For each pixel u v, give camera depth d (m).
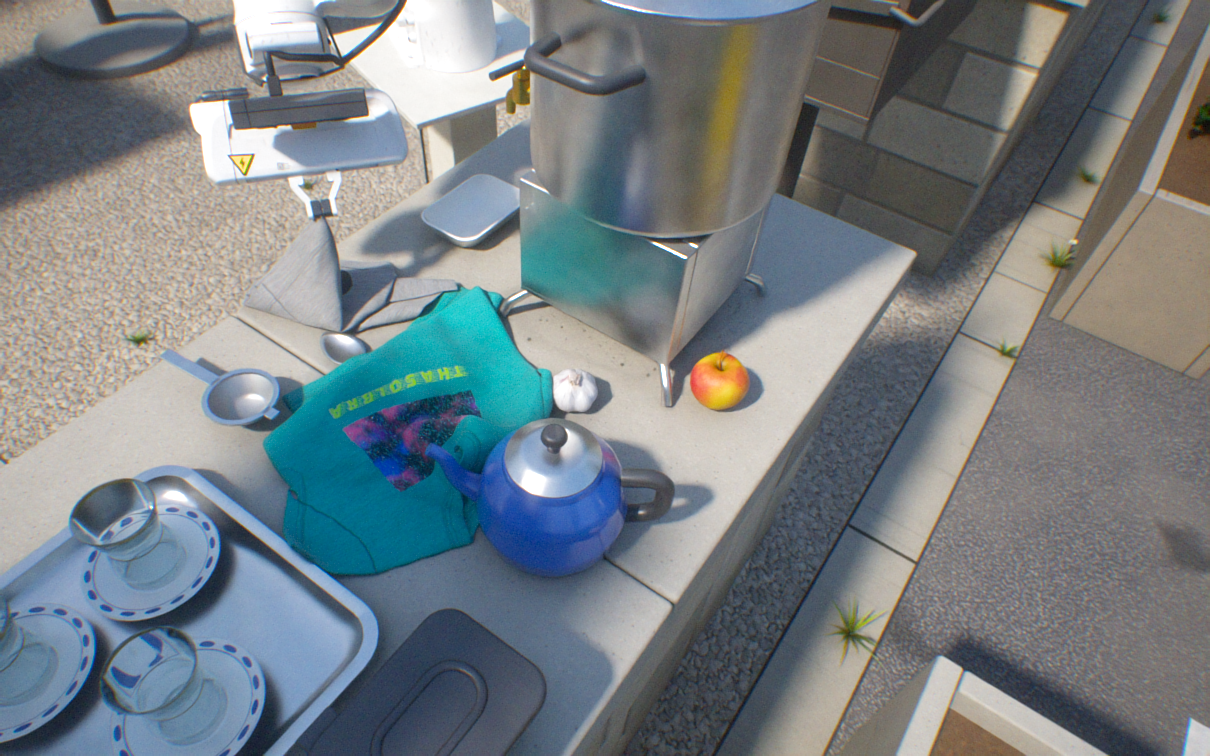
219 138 0.775
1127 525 1.628
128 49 2.559
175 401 0.816
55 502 0.733
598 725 0.661
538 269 0.850
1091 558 1.573
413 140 2.402
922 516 1.618
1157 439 1.780
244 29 0.750
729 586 1.426
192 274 1.975
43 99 2.448
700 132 0.626
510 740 0.532
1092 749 0.945
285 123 0.741
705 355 0.894
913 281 2.091
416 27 1.335
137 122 2.392
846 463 1.695
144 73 2.574
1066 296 1.962
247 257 2.025
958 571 1.540
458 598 0.691
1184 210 1.693
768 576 1.513
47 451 0.769
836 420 1.771
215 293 1.935
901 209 2.024
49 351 1.790
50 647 0.636
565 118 0.659
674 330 0.785
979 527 1.607
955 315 2.013
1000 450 1.738
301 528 0.720
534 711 0.546
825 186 2.114
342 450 0.755
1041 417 1.806
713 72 0.587
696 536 0.743
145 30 2.622
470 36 1.330
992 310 2.032
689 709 1.344
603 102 0.622
